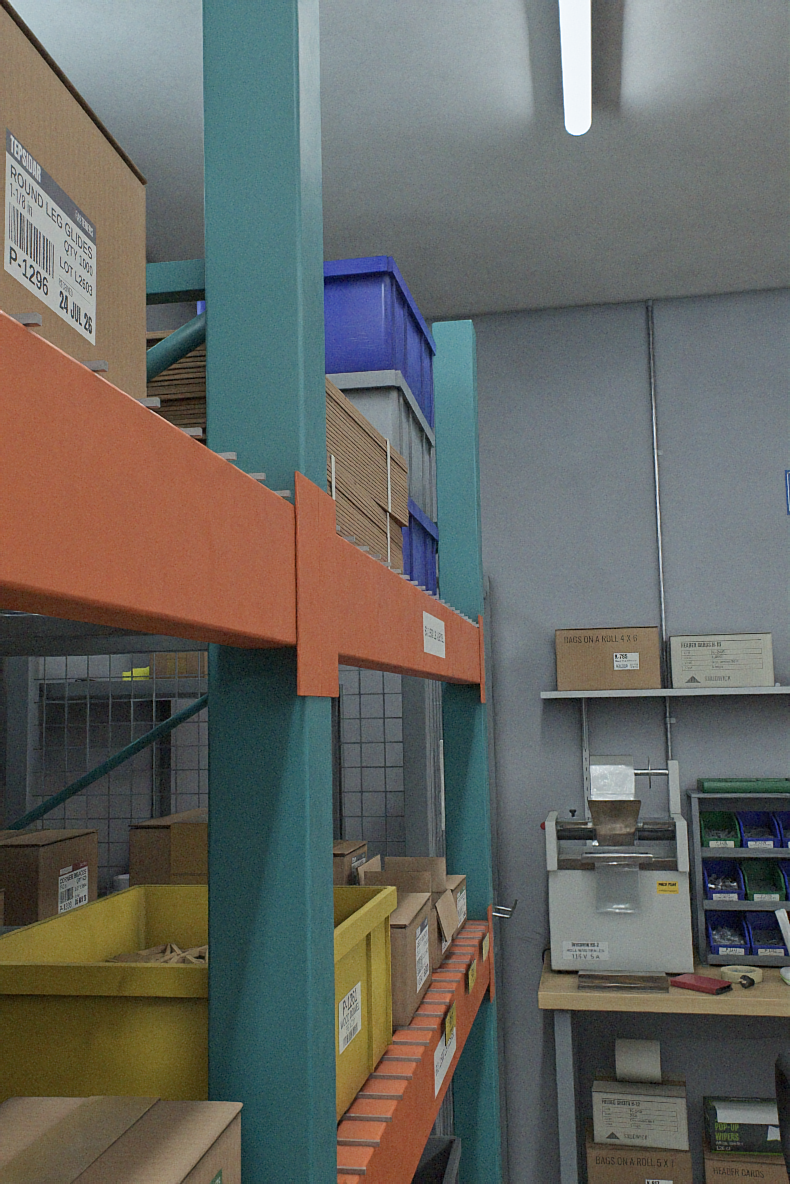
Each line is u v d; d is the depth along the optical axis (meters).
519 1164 3.751
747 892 3.459
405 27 2.358
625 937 3.331
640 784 3.800
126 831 3.187
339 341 1.699
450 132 2.781
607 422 3.938
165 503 0.568
